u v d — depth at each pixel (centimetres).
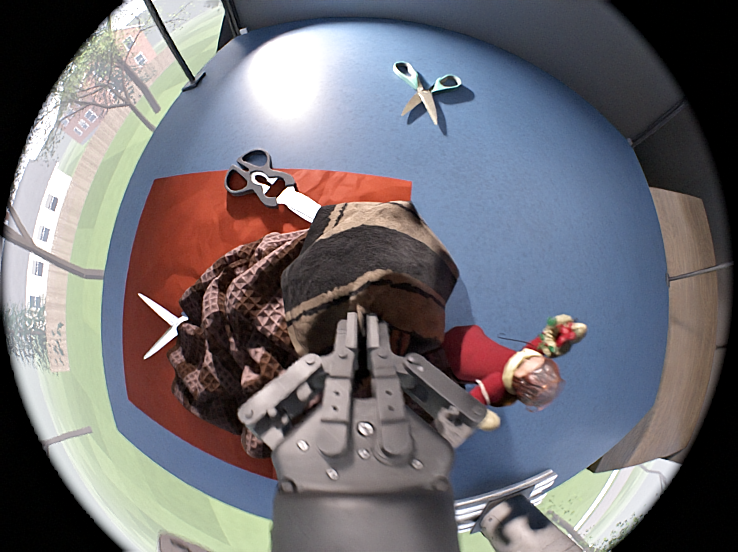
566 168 31.2
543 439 23.5
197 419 22.7
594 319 26.7
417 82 31.2
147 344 23.8
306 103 30.4
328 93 30.9
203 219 27.0
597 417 23.7
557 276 27.5
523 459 22.9
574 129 34.3
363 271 16.7
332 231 19.4
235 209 27.3
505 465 22.9
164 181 27.9
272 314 19.2
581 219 29.5
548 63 35.5
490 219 28.2
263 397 10.0
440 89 30.7
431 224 27.7
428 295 18.4
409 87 31.8
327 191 27.9
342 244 18.4
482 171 29.4
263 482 21.6
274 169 28.3
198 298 22.7
